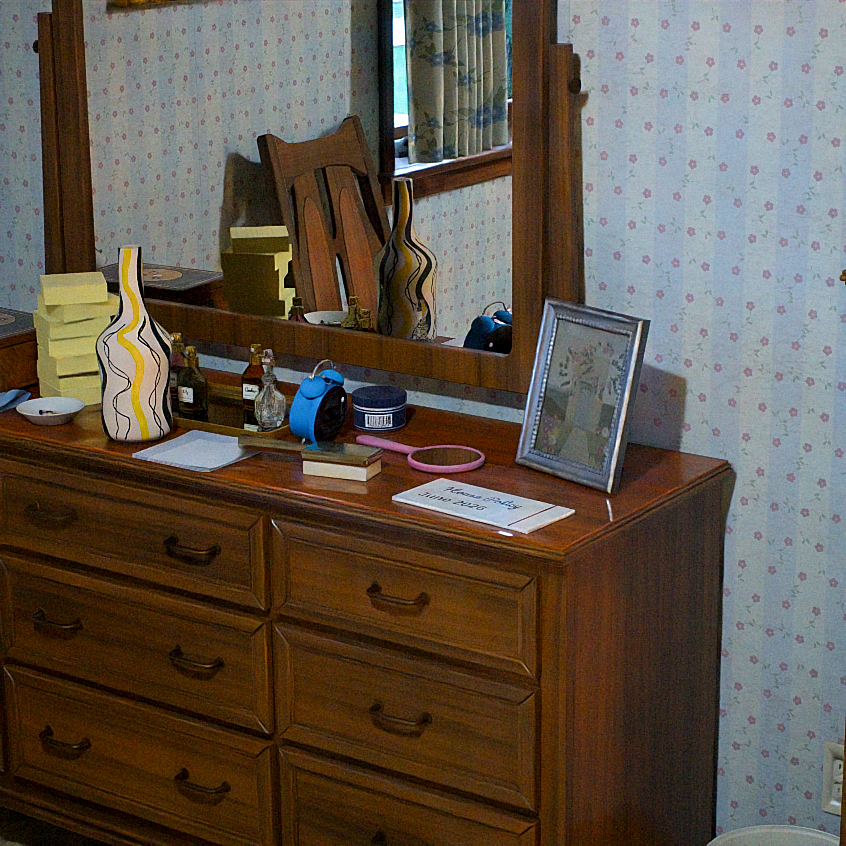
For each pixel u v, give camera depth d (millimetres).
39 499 3427
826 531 3176
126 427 3299
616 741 3077
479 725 3016
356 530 3080
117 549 3351
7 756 3633
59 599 3455
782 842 3228
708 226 3170
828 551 3182
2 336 3590
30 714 3563
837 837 3187
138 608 3355
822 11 2988
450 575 2979
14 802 3608
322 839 3244
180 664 3331
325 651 3143
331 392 3265
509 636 2948
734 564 3281
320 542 3098
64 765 3544
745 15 3057
